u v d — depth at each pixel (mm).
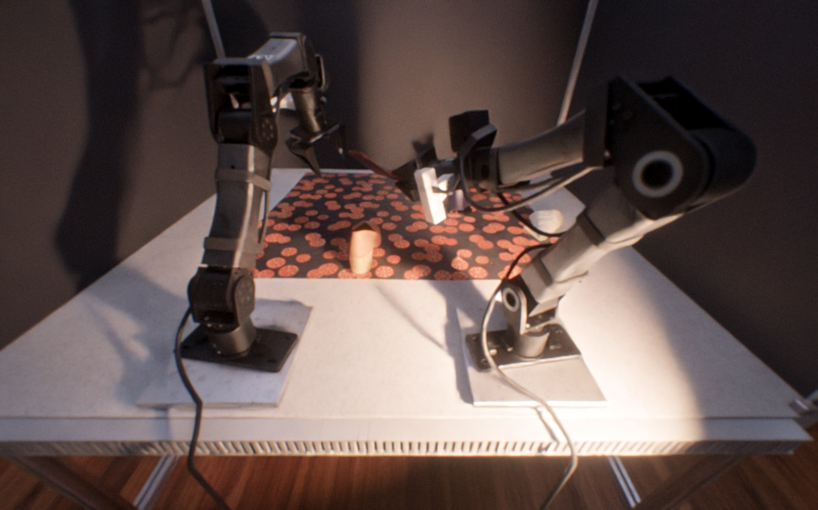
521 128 1269
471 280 714
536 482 1013
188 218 940
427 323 598
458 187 567
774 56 527
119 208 736
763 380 508
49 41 589
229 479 1001
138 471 1014
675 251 718
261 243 513
